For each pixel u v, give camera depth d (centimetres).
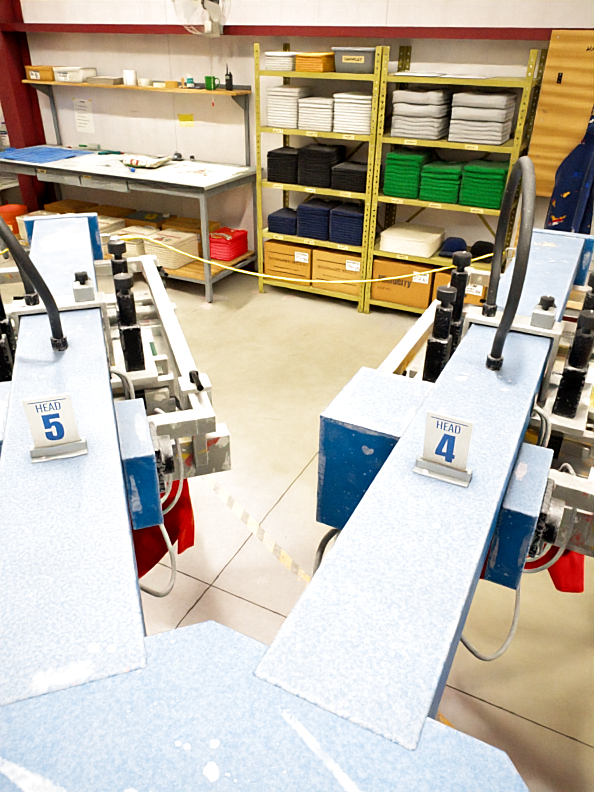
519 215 428.8
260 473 294.9
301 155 438.3
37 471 77.6
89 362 103.4
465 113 374.4
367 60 389.3
